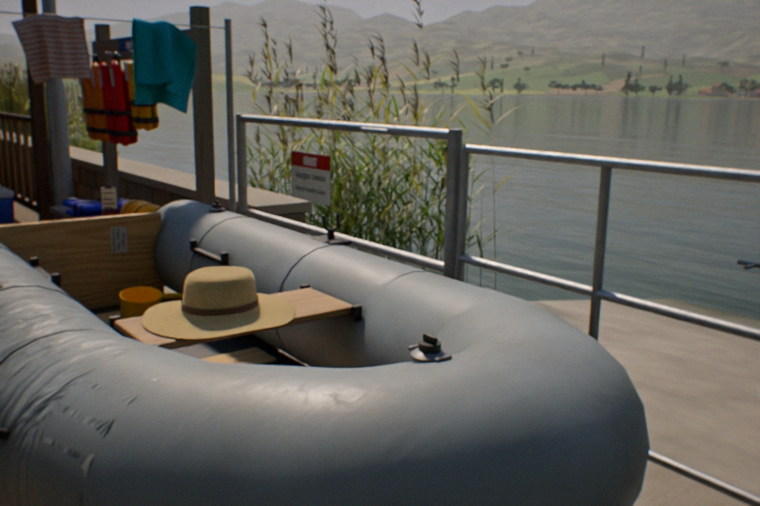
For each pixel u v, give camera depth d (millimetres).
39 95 5552
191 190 4419
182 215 2911
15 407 1269
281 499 962
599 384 1182
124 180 5388
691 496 2188
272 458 987
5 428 1262
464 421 1015
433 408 1024
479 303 1609
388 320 1783
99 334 1434
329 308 1875
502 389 1070
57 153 5027
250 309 1754
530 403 1059
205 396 1095
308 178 3155
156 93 3276
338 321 1963
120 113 3991
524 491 989
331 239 2364
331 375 1100
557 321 1415
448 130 2446
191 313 1712
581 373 1172
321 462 969
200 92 3453
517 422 1031
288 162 6902
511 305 1539
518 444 1010
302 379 1098
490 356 1156
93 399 1166
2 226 2599
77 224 2748
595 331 2088
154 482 1030
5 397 1304
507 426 1023
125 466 1053
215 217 2777
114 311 2826
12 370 1349
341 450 975
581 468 1040
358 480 954
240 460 999
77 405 1176
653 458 1980
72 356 1313
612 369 1258
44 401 1230
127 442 1072
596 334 2091
